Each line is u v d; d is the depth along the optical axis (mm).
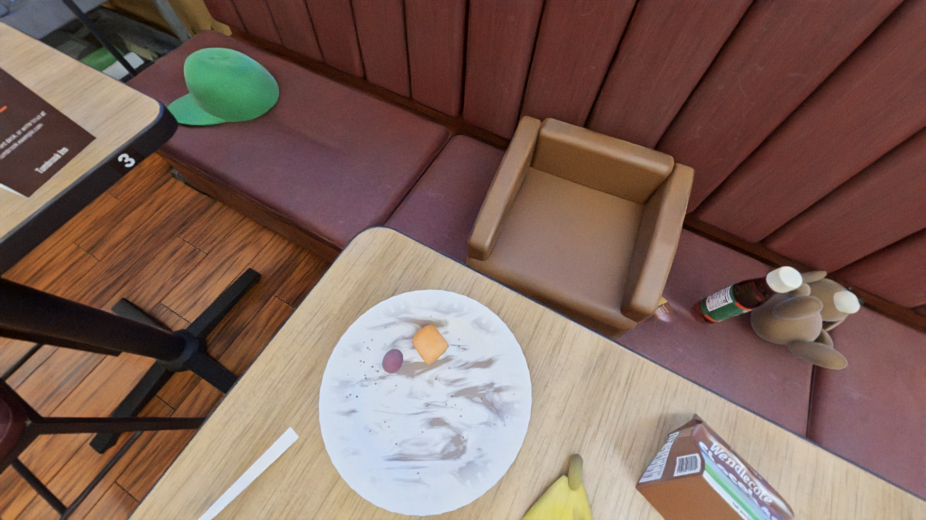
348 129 812
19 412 545
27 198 379
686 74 522
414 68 764
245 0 856
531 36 597
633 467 276
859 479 274
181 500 261
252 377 301
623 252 575
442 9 631
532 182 635
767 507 235
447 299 320
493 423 283
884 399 564
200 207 1253
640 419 292
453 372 305
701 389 303
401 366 306
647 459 279
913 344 606
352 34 783
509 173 551
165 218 1230
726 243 759
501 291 340
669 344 600
